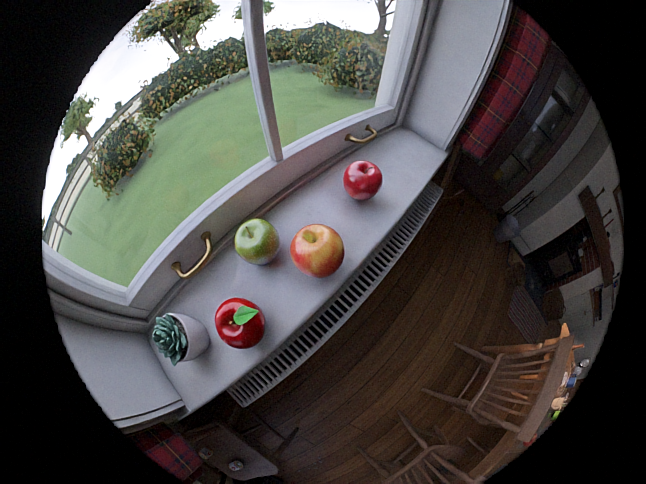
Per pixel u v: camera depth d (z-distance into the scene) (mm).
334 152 391
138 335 159
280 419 619
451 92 320
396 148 457
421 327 942
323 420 641
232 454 203
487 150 417
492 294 1031
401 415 611
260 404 659
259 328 197
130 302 146
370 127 404
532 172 764
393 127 502
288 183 346
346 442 546
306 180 367
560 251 685
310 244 229
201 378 178
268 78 156
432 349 869
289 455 450
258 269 284
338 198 359
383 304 1011
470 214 1386
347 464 420
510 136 783
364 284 383
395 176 401
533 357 642
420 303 1016
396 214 350
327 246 223
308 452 483
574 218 457
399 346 889
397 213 352
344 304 361
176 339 148
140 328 170
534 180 951
